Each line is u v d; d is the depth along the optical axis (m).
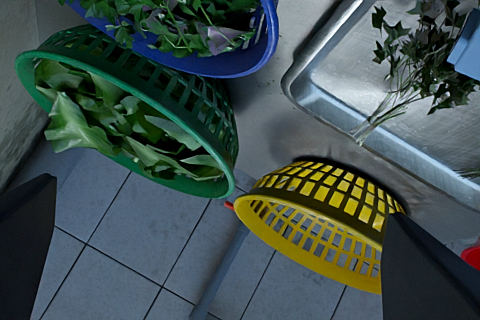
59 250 1.469
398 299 0.119
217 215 1.578
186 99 0.655
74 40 0.695
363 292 1.622
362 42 0.543
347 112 0.653
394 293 0.122
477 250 1.526
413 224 0.123
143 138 0.747
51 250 1.465
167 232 1.538
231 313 1.529
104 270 1.482
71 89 0.722
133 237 1.516
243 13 0.485
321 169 0.773
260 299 1.554
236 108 0.786
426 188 0.727
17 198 0.112
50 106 0.834
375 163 0.734
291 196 0.740
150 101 0.627
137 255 1.509
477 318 0.089
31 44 0.963
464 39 0.298
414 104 0.588
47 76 0.708
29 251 0.116
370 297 1.623
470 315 0.091
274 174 0.788
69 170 1.374
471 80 0.431
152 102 0.627
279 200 0.734
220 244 1.563
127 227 1.518
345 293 1.610
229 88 0.747
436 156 0.651
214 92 0.695
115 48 0.678
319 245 1.623
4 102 1.001
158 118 0.657
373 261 0.896
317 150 0.779
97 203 1.515
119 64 0.641
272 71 0.663
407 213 0.814
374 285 0.880
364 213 0.880
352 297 1.612
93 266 1.479
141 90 0.625
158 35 0.574
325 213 0.710
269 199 0.745
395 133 0.651
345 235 0.922
